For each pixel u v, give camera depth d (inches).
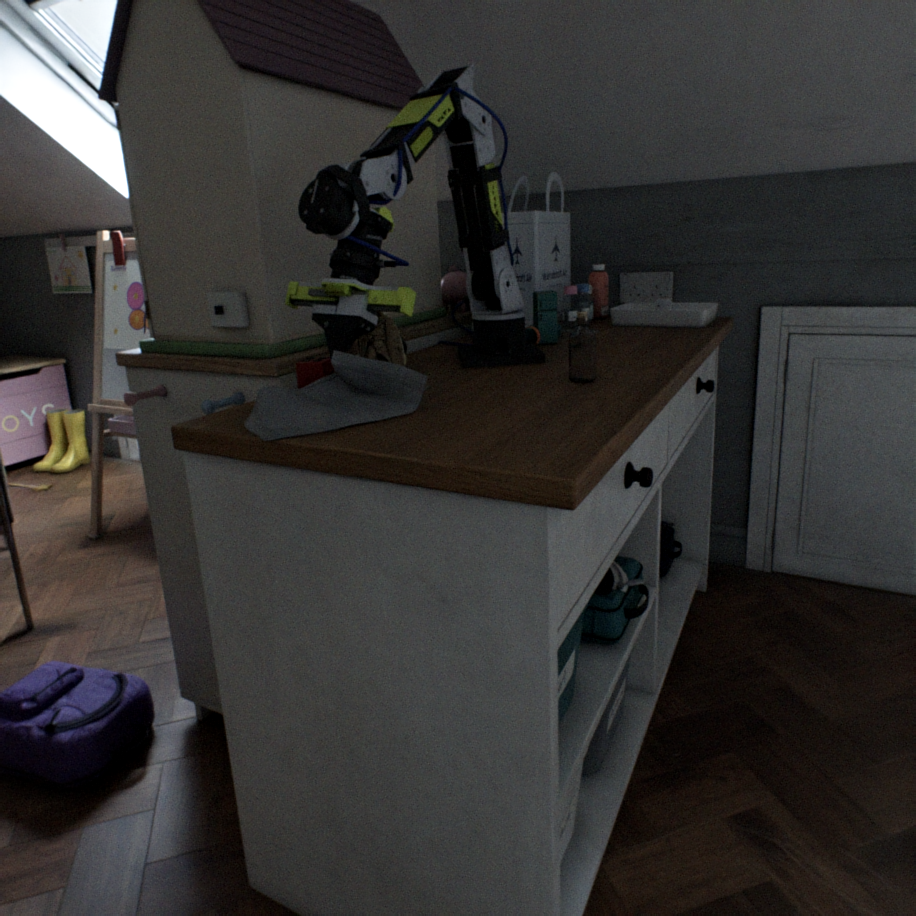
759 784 45.46
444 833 30.66
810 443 68.32
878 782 45.17
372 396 34.31
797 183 64.14
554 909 28.60
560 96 62.76
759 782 45.63
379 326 37.35
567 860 36.91
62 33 87.59
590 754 41.84
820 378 66.61
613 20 54.23
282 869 37.67
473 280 44.51
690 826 42.49
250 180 39.18
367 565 29.03
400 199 52.99
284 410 31.95
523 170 73.51
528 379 39.43
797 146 61.17
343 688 31.64
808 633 62.11
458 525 26.19
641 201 71.29
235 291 41.83
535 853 28.29
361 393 34.54
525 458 25.18
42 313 128.37
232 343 42.86
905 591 67.44
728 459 73.40
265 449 29.69
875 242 62.28
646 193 70.87
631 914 37.15
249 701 35.44
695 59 55.61
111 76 42.17
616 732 46.27
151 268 45.03
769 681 55.78
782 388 68.48
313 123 43.43
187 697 53.65
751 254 67.46
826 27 50.35
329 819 34.53
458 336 60.86
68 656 63.87
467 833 29.95
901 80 52.74
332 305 33.70
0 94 85.29
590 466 24.39
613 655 40.15
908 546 66.36
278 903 38.70
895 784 44.95
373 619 29.62
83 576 79.94
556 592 25.66
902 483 65.33
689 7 51.61
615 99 61.47
